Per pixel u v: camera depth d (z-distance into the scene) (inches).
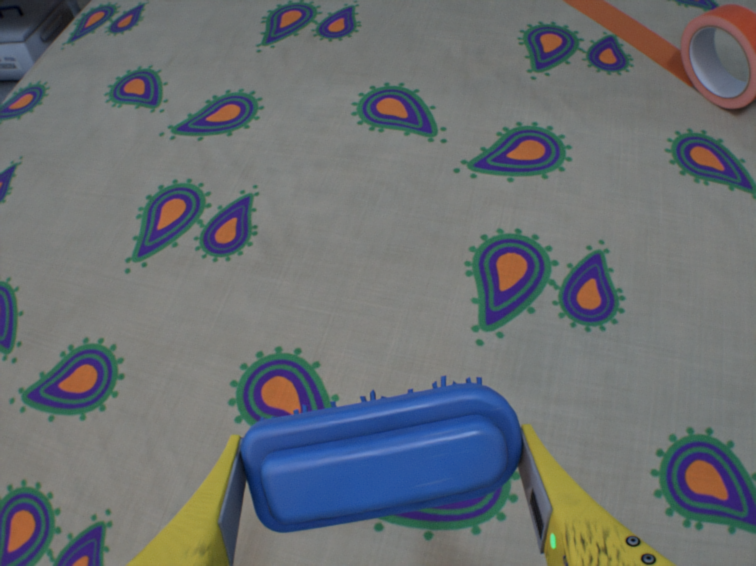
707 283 19.88
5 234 23.98
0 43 60.92
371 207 22.82
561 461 17.18
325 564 16.15
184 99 27.38
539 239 21.43
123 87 28.53
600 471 16.89
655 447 17.08
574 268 20.67
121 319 21.07
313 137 25.11
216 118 26.37
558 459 17.22
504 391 18.53
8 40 59.95
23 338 20.98
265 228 22.71
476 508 16.69
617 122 24.30
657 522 15.87
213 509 7.09
